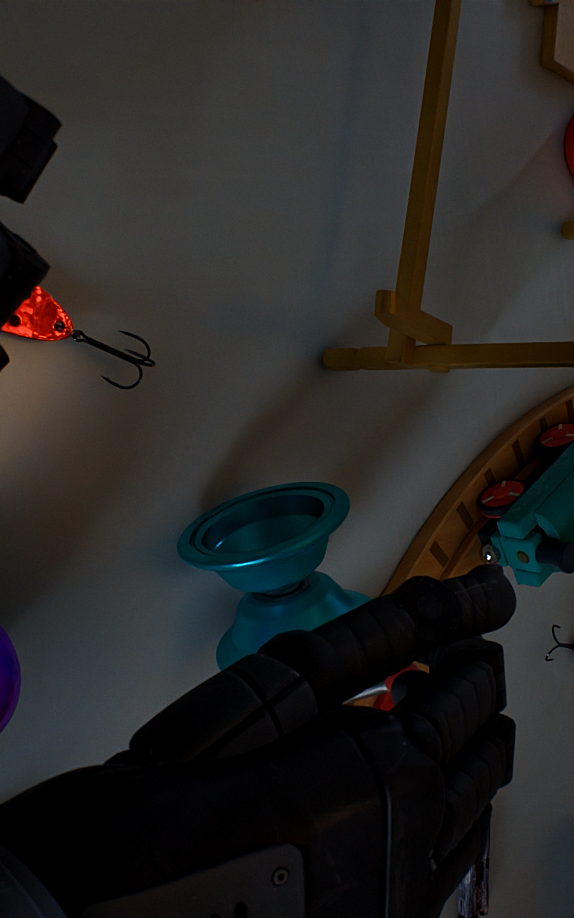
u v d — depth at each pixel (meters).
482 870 0.459
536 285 0.458
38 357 0.309
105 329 0.323
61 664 0.323
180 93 0.332
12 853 0.148
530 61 0.446
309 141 0.369
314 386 0.380
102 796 0.161
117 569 0.333
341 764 0.177
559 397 0.466
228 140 0.346
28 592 0.314
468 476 0.431
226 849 0.162
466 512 0.425
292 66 0.361
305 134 0.367
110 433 0.328
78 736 0.328
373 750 0.181
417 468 0.418
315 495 0.342
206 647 0.359
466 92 0.420
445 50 0.352
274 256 0.363
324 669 0.194
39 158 0.141
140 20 0.320
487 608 0.216
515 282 0.449
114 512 0.331
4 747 0.312
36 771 0.319
